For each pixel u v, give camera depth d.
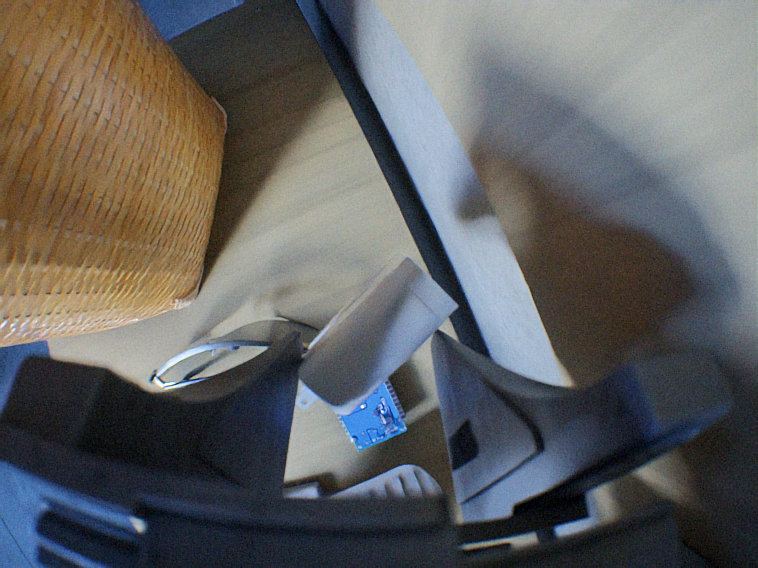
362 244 0.296
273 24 0.297
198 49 0.292
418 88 0.206
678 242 0.060
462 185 0.217
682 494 0.075
